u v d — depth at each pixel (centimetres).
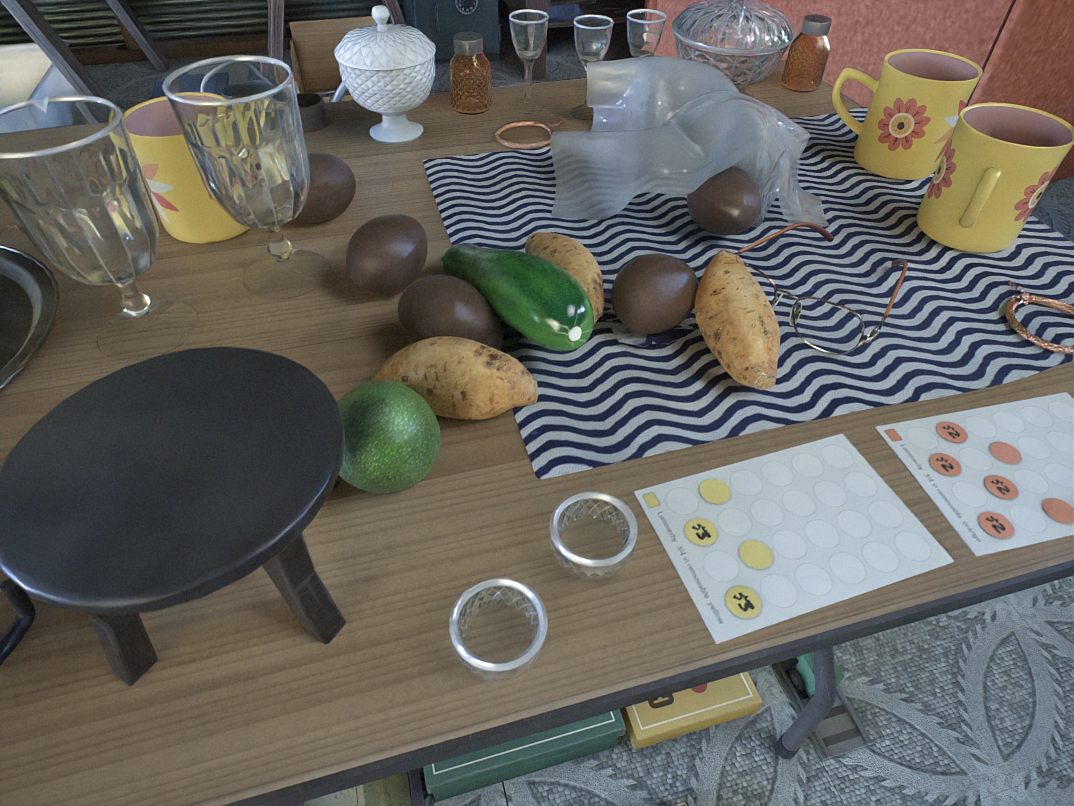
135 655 32.4
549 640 35.0
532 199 66.5
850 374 49.2
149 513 28.3
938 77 68.7
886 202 66.7
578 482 42.2
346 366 49.4
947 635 113.2
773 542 39.1
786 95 85.6
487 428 45.3
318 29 252.3
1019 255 60.3
